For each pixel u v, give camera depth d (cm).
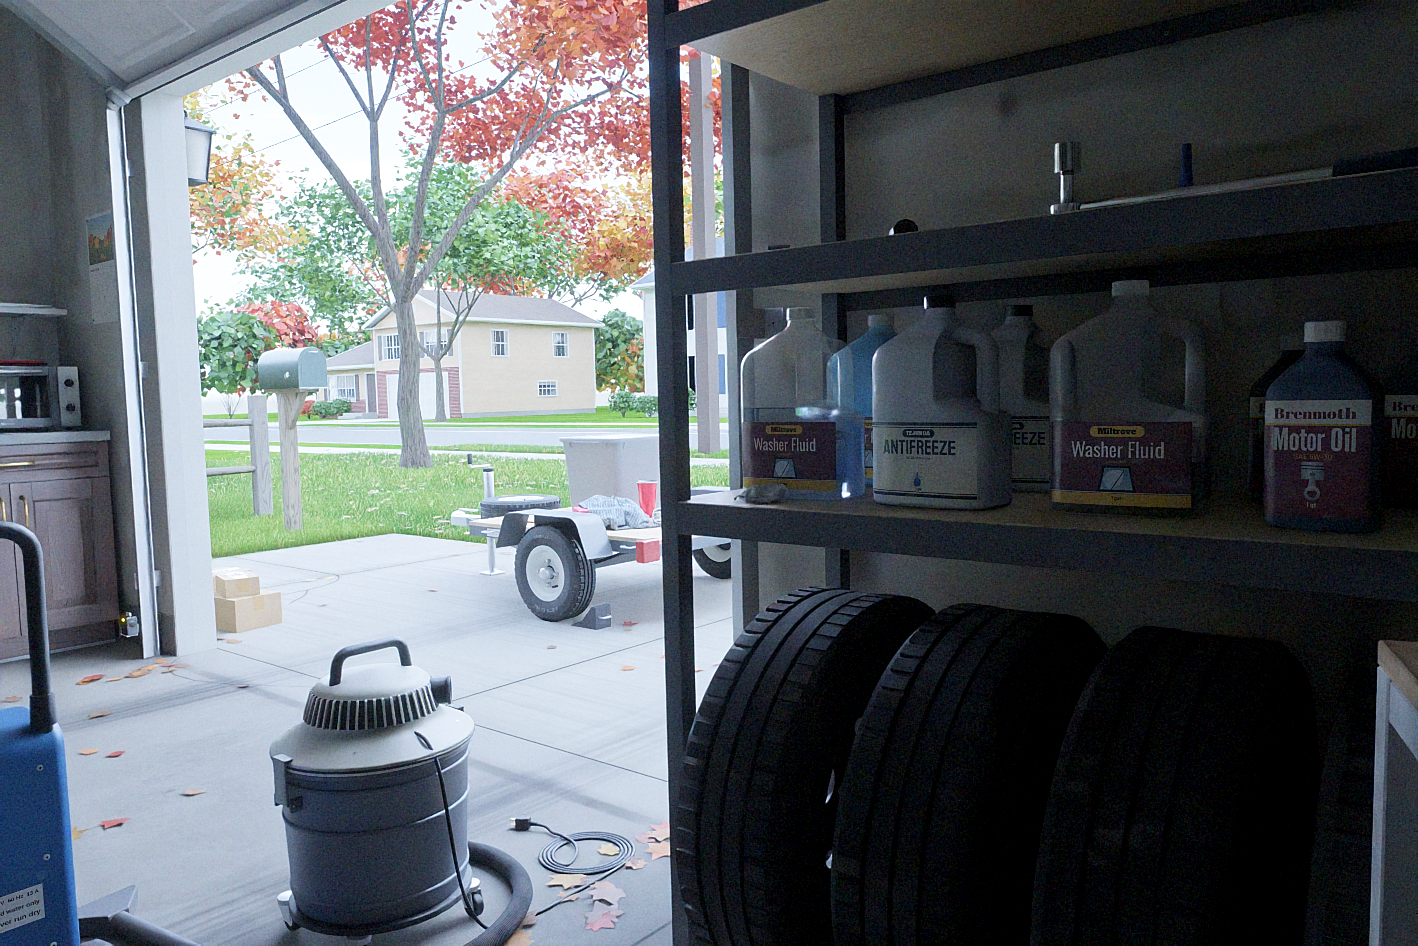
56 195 433.4
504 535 453.1
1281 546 104.7
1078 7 147.1
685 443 157.4
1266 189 103.1
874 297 187.8
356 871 172.8
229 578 437.4
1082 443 127.7
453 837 177.7
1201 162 154.0
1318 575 102.8
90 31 348.8
